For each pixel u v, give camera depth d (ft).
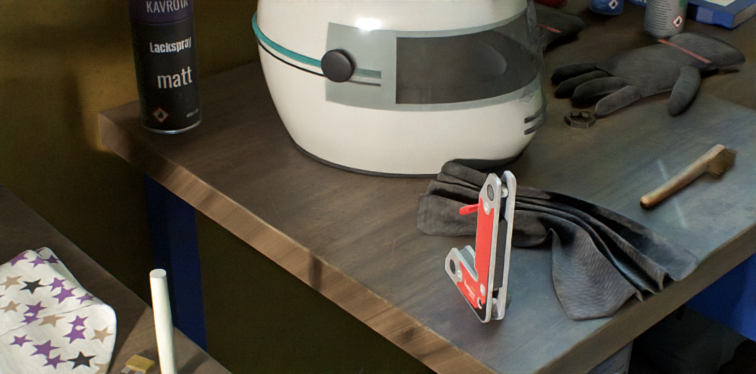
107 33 3.688
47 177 3.746
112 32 3.700
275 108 3.820
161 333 2.426
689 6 4.639
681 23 4.452
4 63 3.463
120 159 3.936
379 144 3.308
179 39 3.482
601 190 3.365
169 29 3.446
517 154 3.477
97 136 3.825
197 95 3.647
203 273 4.463
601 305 2.834
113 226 4.035
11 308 2.730
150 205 3.937
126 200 4.030
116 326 2.721
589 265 2.968
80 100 3.717
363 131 3.286
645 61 4.062
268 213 3.206
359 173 3.427
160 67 3.506
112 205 3.993
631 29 4.542
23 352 2.603
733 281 5.281
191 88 3.600
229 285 4.600
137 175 4.020
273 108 3.820
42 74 3.575
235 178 3.383
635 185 3.396
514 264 2.999
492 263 2.644
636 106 3.894
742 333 5.352
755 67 4.222
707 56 4.142
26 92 3.559
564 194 3.133
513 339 2.709
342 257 3.012
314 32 3.188
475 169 3.430
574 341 2.707
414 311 2.801
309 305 5.032
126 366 2.574
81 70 3.673
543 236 3.109
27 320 2.689
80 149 3.797
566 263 2.985
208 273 4.484
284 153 3.532
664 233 3.155
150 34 3.448
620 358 5.581
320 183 3.367
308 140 3.446
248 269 4.644
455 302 2.839
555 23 4.392
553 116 3.810
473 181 3.259
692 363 6.052
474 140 3.314
